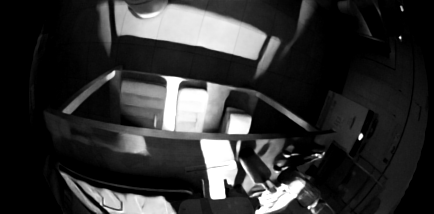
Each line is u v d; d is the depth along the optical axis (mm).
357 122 1215
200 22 992
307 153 456
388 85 1080
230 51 1158
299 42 1366
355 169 1431
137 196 240
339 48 1671
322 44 1504
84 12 538
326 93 1853
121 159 245
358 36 1209
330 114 1601
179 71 1072
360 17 1085
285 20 1221
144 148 258
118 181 239
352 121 1284
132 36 842
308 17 1298
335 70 1778
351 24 1260
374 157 1159
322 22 1393
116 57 843
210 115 1068
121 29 783
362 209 875
